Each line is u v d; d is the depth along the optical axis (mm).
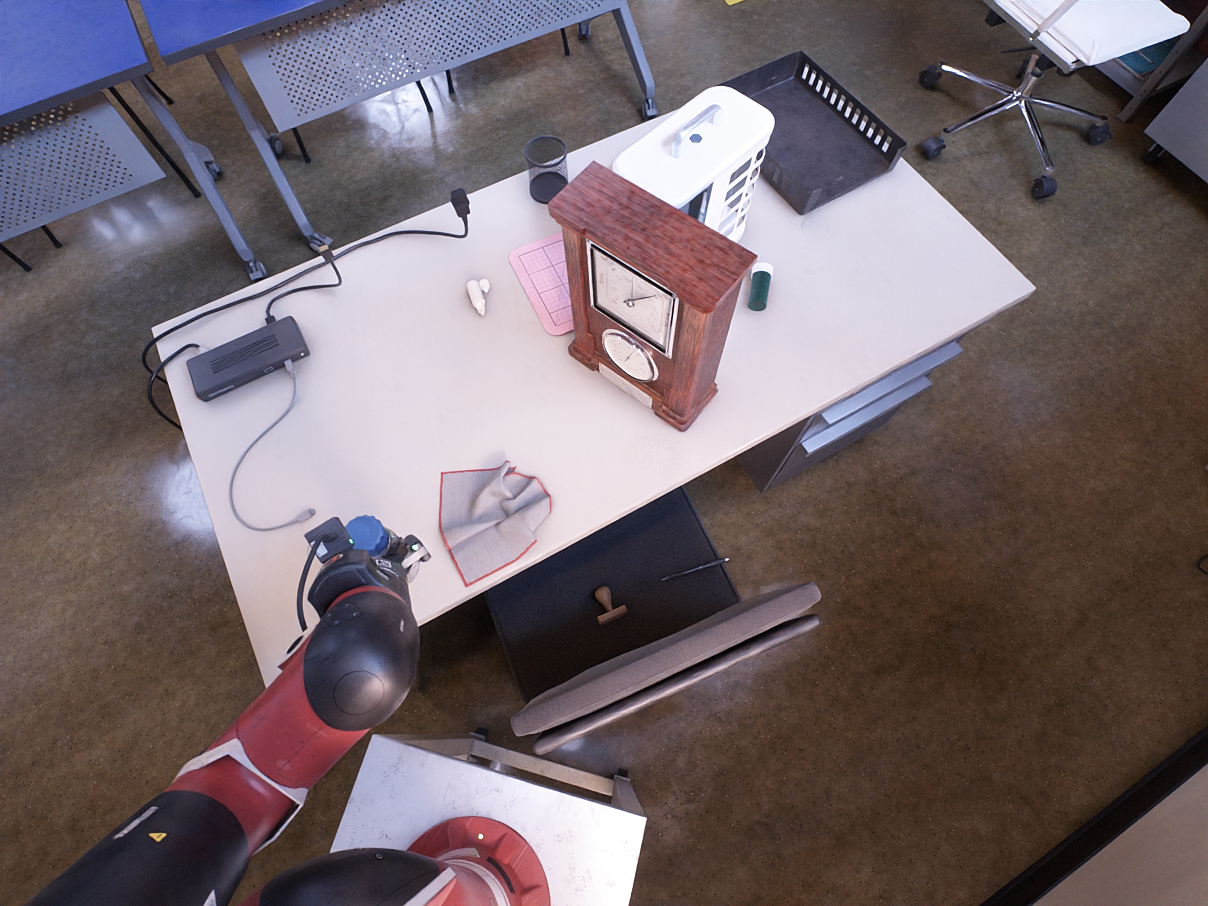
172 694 1615
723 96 1036
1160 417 1889
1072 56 1852
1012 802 1490
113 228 2249
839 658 1628
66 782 1534
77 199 1758
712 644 783
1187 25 1875
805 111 1371
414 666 529
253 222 2246
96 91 1464
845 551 1740
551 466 1050
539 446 1064
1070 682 1594
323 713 483
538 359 1132
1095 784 1501
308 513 1016
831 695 1593
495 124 2424
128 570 1746
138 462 1878
